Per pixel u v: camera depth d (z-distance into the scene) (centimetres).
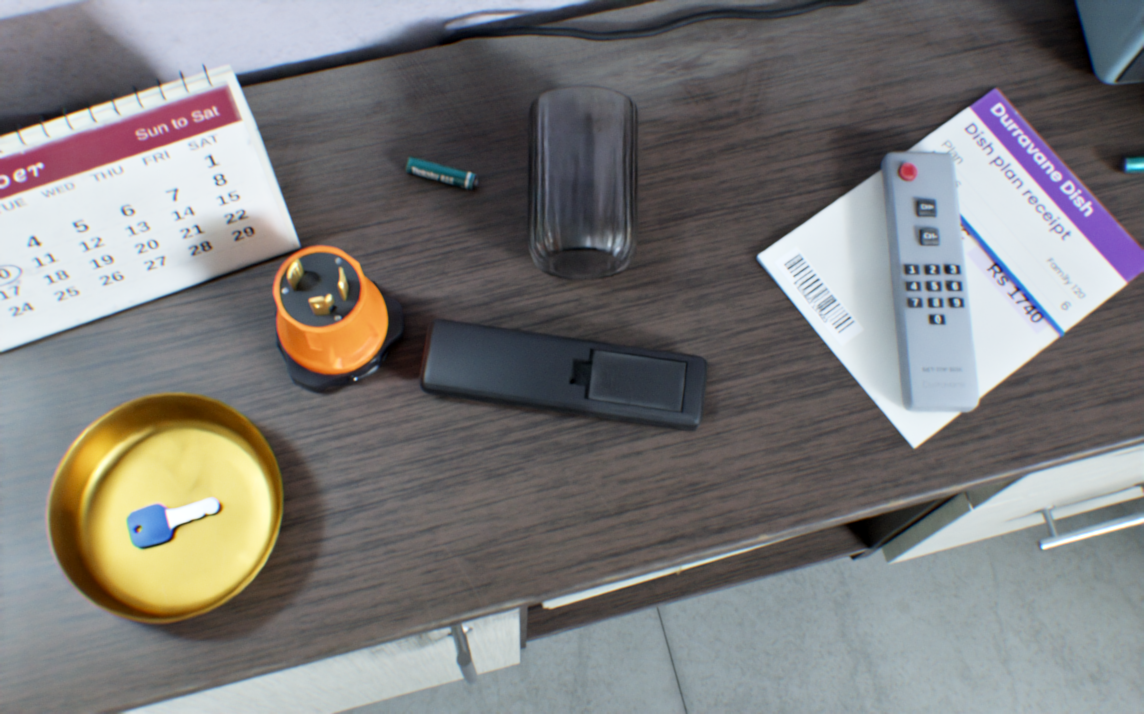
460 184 85.3
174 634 76.8
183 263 81.0
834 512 80.8
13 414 80.2
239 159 76.2
